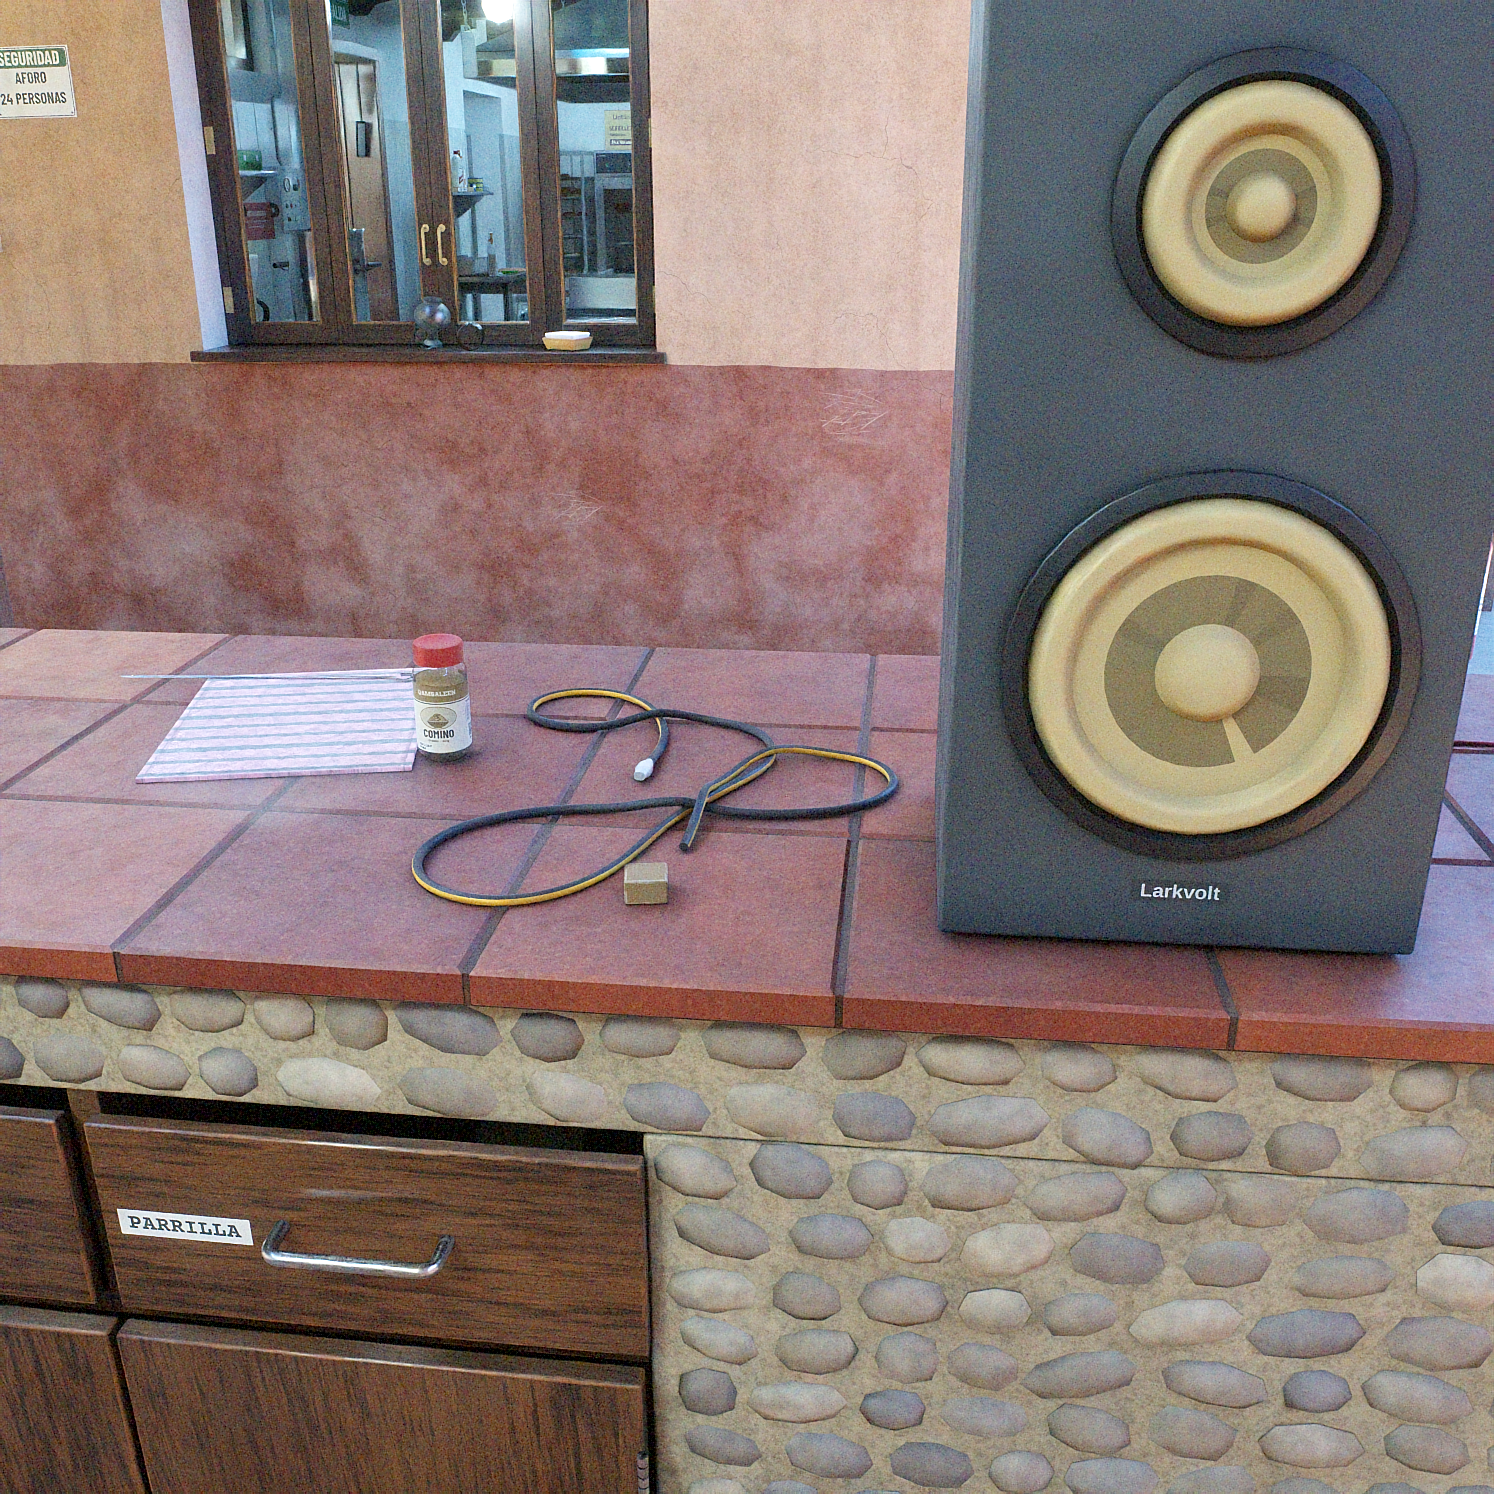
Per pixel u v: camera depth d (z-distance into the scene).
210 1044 0.973
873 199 4.093
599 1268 0.982
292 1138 0.976
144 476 4.662
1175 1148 0.912
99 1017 0.977
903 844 1.073
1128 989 0.877
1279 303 0.757
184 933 0.949
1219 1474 1.003
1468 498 0.794
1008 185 0.764
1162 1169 0.921
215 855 1.068
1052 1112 0.913
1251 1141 0.904
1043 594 0.835
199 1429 1.081
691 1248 0.988
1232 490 0.800
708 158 4.106
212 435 4.584
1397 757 0.853
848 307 4.210
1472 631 0.821
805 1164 0.945
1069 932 0.921
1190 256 0.754
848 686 1.413
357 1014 0.943
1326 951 0.919
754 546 4.506
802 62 3.984
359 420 4.509
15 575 4.847
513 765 1.224
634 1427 1.026
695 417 4.381
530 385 4.405
